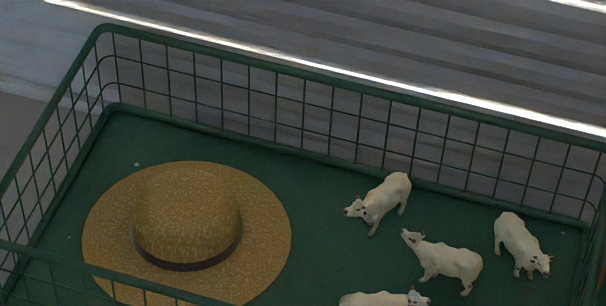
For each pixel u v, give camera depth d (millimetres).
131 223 1928
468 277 1859
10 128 2481
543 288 1926
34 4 2345
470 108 2190
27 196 2366
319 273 1934
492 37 2058
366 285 1921
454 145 2266
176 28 2287
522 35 2037
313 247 1967
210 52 1966
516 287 1926
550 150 2208
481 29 2053
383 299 1803
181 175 1929
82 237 1963
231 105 2379
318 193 2042
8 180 1778
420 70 2167
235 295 1893
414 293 1800
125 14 2299
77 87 2487
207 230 1868
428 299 1799
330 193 2043
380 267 1945
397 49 2146
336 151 2386
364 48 2177
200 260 1891
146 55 2354
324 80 1931
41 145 2453
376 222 1957
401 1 2070
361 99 1943
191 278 1903
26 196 2366
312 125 2349
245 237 1957
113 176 2054
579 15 1971
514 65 2090
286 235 1975
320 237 1981
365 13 2107
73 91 2498
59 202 2000
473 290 1920
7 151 2441
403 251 1967
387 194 1938
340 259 1953
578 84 2075
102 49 2376
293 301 1897
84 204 2013
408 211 2021
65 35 2385
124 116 2146
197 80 2355
